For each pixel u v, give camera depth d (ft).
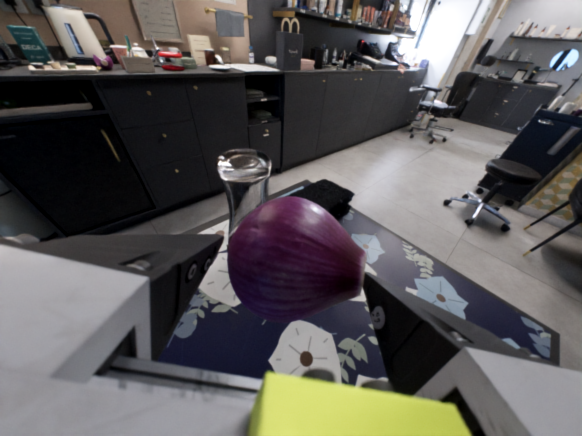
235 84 4.426
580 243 5.624
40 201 3.338
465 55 12.564
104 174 3.719
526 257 5.038
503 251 5.129
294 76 5.316
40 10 3.242
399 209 6.103
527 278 4.546
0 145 2.780
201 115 4.294
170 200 4.826
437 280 1.161
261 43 5.704
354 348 0.865
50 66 2.913
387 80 8.397
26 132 2.870
